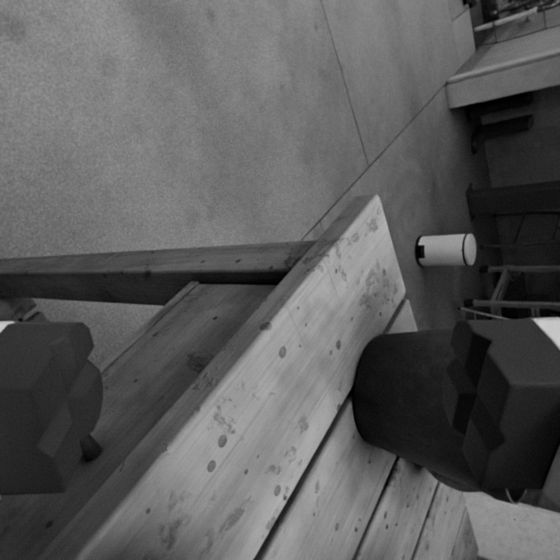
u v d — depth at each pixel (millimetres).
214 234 1392
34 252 983
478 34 3559
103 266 525
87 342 69
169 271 442
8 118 940
